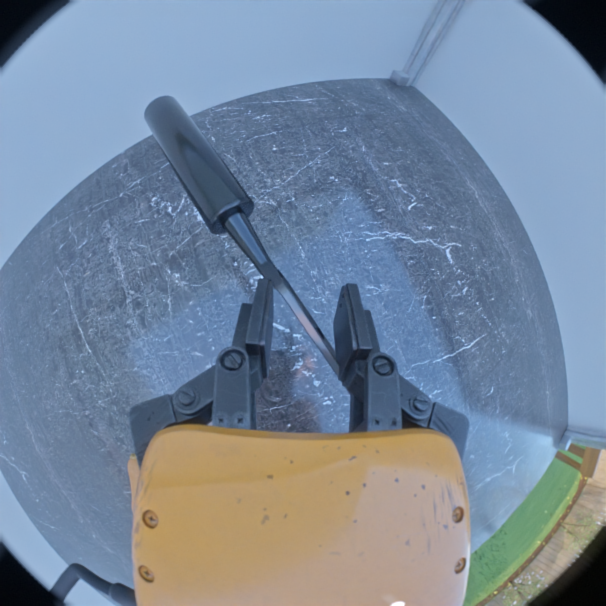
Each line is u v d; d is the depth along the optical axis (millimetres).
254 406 92
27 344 249
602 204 153
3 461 170
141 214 308
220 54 235
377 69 384
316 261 324
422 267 341
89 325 276
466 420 73
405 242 344
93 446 247
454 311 338
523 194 358
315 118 365
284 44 259
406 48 310
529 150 274
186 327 295
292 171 341
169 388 281
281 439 58
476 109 331
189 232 312
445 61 292
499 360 339
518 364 345
